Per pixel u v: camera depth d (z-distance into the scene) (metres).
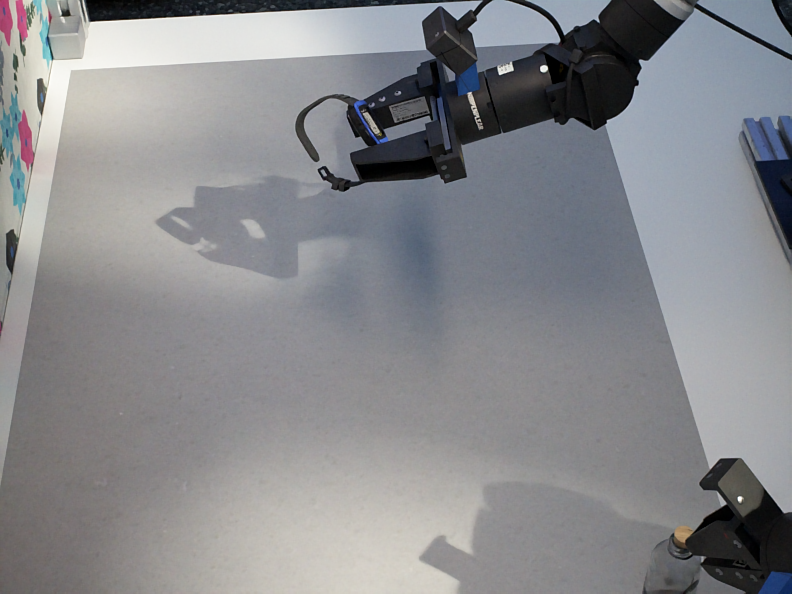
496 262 1.284
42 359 1.206
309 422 1.147
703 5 1.595
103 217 1.343
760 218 1.322
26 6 1.425
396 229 1.321
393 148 1.103
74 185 1.380
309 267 1.285
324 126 1.442
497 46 1.542
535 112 1.098
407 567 1.041
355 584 1.031
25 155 1.377
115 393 1.175
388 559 1.046
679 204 1.340
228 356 1.204
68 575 1.042
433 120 1.122
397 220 1.330
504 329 1.221
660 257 1.285
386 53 1.537
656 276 1.267
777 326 1.217
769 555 0.815
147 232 1.325
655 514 1.071
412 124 1.441
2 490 1.102
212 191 1.368
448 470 1.107
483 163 1.391
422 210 1.340
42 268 1.291
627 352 1.197
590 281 1.263
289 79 1.504
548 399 1.160
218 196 1.362
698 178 1.368
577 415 1.146
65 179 1.387
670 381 1.172
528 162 1.391
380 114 1.156
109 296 1.262
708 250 1.291
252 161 1.402
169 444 1.133
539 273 1.272
